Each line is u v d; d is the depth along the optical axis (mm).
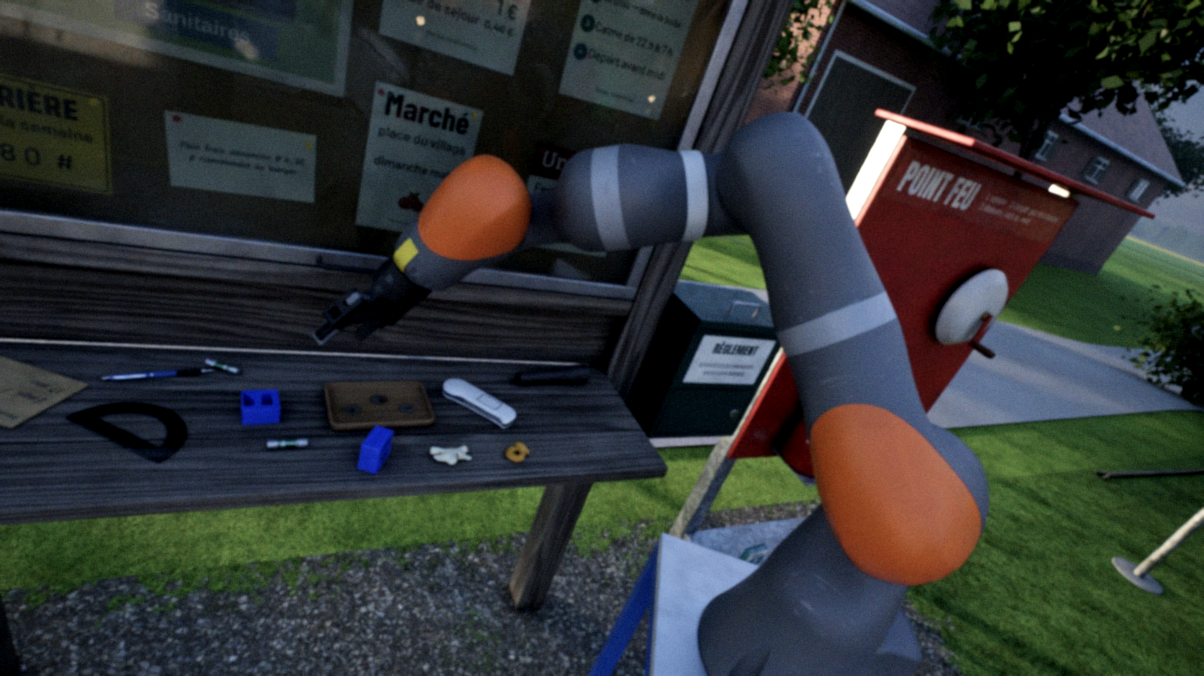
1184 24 8928
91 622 1390
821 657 724
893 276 1656
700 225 748
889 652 761
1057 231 1858
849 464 623
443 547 1886
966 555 611
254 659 1431
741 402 1471
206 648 1419
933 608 2378
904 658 763
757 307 1340
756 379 1442
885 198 1465
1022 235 1792
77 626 1373
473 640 1648
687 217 738
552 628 1759
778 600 753
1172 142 46429
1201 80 10318
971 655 2215
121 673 1321
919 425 616
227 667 1398
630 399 1474
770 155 615
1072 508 3571
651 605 927
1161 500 4127
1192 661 2619
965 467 627
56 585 1435
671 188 712
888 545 594
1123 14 9574
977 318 1822
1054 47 12675
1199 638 2793
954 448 646
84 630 1371
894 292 1700
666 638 841
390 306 857
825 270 639
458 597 1749
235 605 1527
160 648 1388
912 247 1617
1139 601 2907
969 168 1526
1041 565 2910
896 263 1628
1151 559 3055
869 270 657
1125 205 1586
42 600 1397
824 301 649
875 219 1494
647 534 2225
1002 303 1846
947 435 671
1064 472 4013
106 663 1328
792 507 2672
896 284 1683
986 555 2832
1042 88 11503
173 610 1469
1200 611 3007
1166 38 9268
